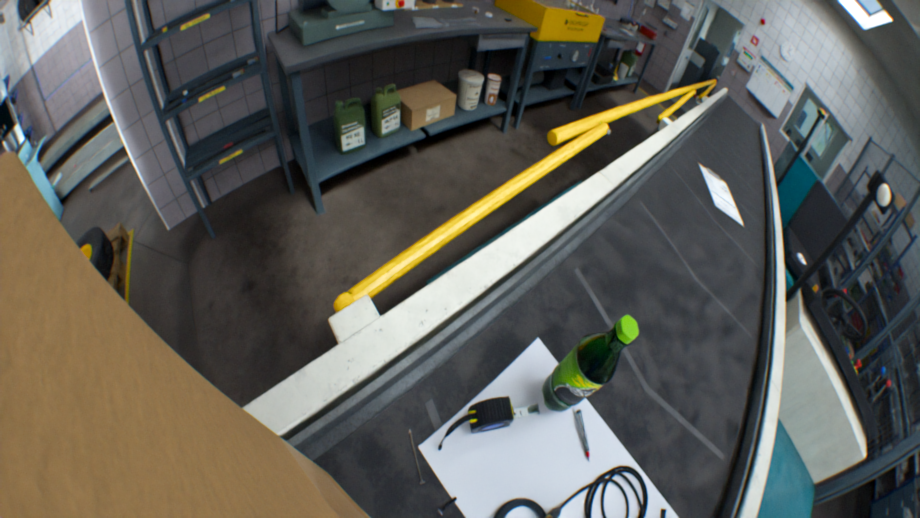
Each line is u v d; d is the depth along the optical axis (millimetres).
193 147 1362
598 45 2792
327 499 102
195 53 1084
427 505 366
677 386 527
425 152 2331
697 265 753
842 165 2256
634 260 706
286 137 1919
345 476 365
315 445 396
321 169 1731
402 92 2093
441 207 2029
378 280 518
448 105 2184
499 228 2015
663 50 4581
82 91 2084
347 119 1675
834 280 1992
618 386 513
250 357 1251
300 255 1633
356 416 436
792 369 682
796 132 4467
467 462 409
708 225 891
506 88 2805
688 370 552
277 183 1908
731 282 749
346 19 1295
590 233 760
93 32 462
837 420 479
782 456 652
